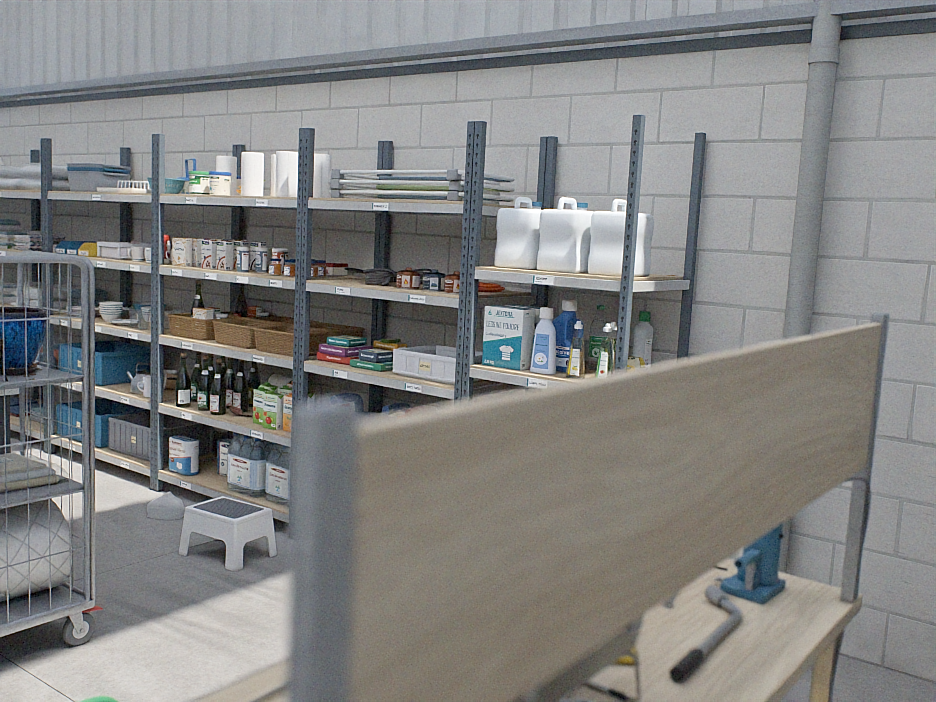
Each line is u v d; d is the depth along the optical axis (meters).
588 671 1.327
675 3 3.953
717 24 3.664
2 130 7.378
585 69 4.171
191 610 3.784
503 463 0.812
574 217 3.609
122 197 5.375
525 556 0.861
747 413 1.299
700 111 3.858
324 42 5.244
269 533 4.417
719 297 3.870
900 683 3.454
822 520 3.682
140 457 5.588
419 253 4.844
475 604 0.804
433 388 4.053
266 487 4.890
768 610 1.895
